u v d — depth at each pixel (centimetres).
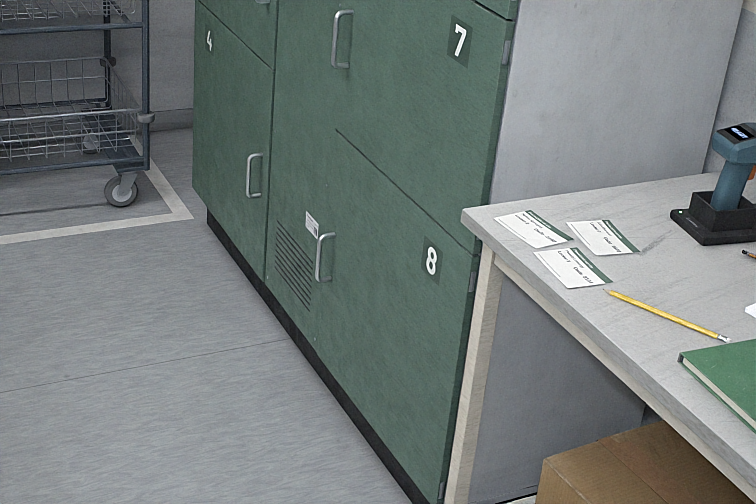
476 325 191.4
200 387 280.3
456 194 205.4
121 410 269.9
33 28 317.4
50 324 298.2
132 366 285.4
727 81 212.6
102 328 298.7
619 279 168.3
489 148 194.0
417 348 227.5
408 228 223.7
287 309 289.3
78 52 385.1
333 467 258.7
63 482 246.7
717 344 155.1
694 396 144.0
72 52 384.3
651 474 192.7
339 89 242.6
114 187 352.9
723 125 215.1
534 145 197.8
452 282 211.2
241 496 247.8
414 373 230.2
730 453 136.1
